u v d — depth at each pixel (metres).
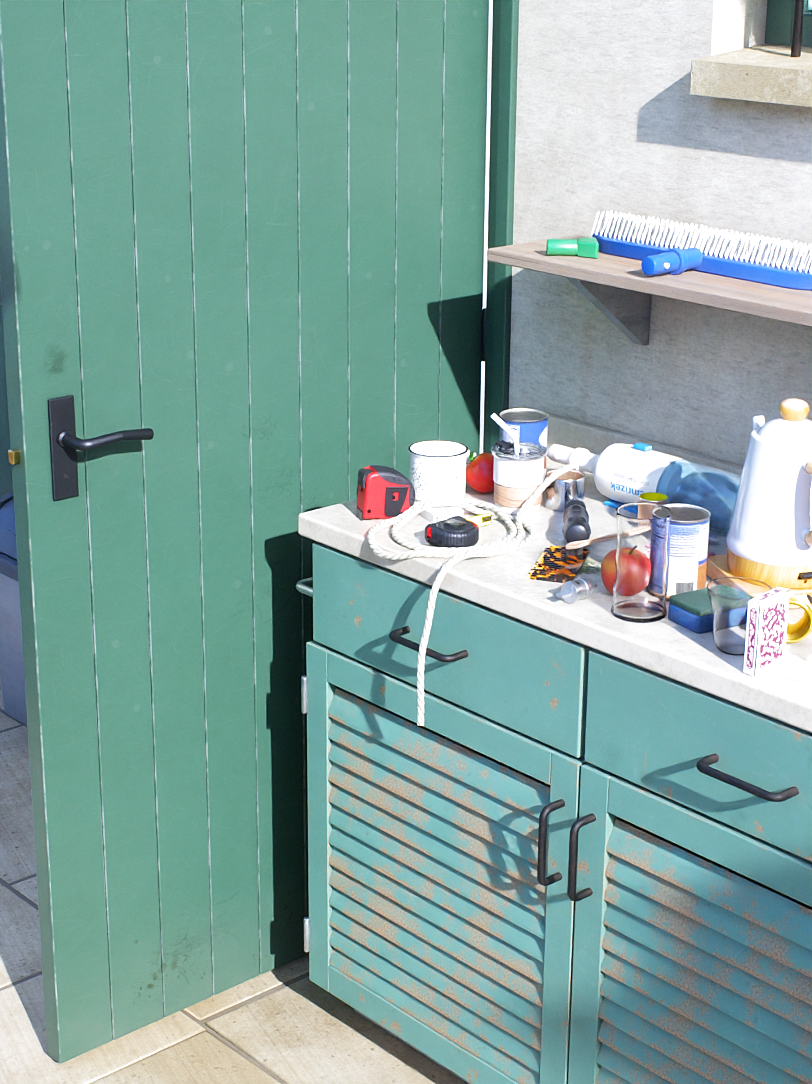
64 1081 2.991
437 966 2.852
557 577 2.599
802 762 2.239
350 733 2.904
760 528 2.493
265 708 3.121
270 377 2.957
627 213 2.952
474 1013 2.823
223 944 3.189
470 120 3.105
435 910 2.835
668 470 2.823
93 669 2.867
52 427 2.707
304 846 3.262
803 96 2.612
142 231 2.733
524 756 2.603
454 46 3.043
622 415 3.049
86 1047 3.042
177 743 3.013
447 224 3.128
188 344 2.837
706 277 2.708
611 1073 2.621
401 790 2.829
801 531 2.478
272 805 3.186
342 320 3.027
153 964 3.094
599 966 2.579
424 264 3.115
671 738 2.390
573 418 3.132
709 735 2.341
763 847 2.311
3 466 4.609
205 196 2.792
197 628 2.983
